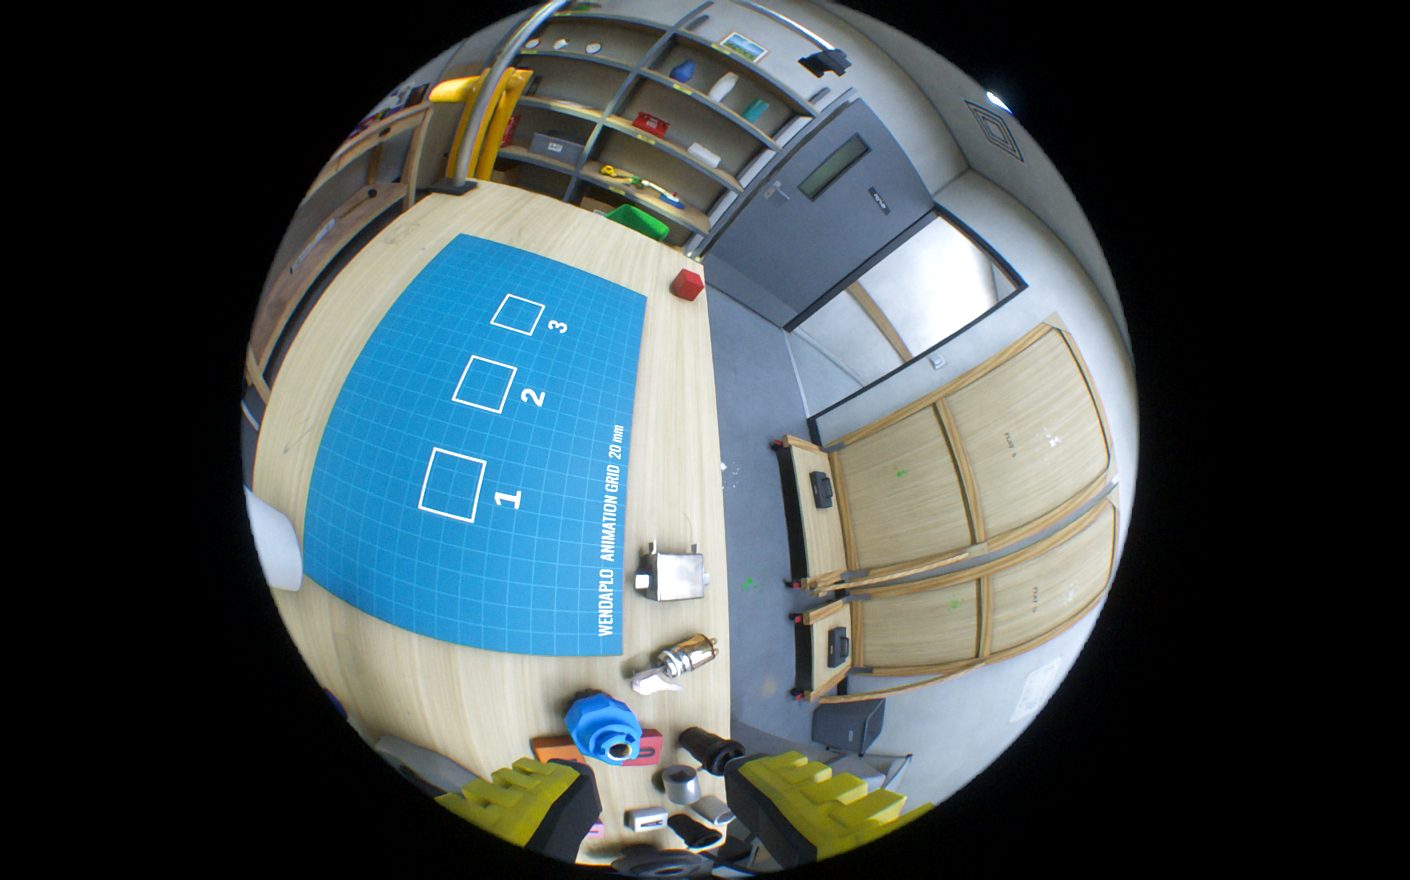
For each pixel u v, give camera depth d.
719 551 0.301
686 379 0.388
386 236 0.174
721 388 1.726
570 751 0.110
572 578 0.197
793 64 0.592
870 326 2.762
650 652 0.210
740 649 1.045
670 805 0.106
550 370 0.263
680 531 0.286
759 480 1.576
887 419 1.525
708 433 0.369
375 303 0.161
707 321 0.486
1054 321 0.494
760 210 1.629
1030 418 0.706
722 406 1.659
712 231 1.572
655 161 1.389
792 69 0.637
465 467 0.182
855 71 0.477
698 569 0.246
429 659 0.102
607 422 0.278
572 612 0.184
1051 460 0.553
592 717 0.121
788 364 2.453
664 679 0.201
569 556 0.204
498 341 0.239
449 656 0.115
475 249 0.255
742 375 1.924
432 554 0.139
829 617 1.231
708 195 1.648
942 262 1.793
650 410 0.331
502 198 0.330
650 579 0.229
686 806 0.110
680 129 1.171
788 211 1.611
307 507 0.063
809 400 2.397
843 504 1.665
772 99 0.908
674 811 0.100
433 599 0.125
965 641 0.679
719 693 0.218
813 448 1.785
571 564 0.202
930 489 1.196
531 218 0.350
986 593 0.697
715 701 0.211
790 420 2.049
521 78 0.296
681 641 0.230
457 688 0.102
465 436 0.190
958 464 1.065
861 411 1.789
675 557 0.239
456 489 0.171
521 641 0.150
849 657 1.187
